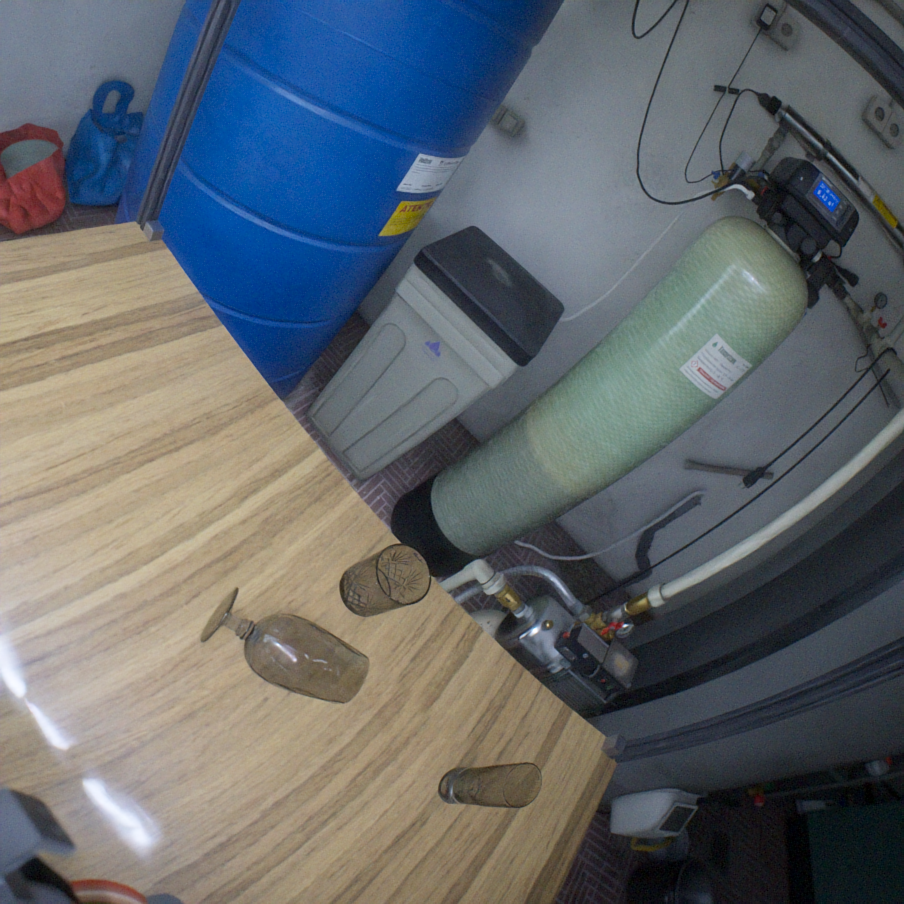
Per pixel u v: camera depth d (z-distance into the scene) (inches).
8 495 16.52
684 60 44.57
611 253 53.03
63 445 19.75
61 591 14.18
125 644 13.35
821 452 30.00
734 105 38.83
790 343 35.88
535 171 59.62
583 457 33.02
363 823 7.82
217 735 10.99
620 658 21.34
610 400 32.11
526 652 24.60
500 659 16.63
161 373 25.76
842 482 12.41
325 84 31.63
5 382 20.87
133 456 20.93
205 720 11.48
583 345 55.86
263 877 4.94
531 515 36.58
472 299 41.22
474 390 41.96
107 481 19.28
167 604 15.54
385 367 49.78
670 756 12.71
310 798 8.91
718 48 41.34
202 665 13.66
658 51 46.70
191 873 4.68
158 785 8.21
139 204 44.29
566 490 34.17
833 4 7.79
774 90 36.94
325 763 10.64
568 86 55.35
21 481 17.34
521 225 61.56
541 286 47.42
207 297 42.67
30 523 16.00
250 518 20.58
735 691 12.99
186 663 13.52
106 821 6.01
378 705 13.67
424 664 15.96
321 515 22.07
